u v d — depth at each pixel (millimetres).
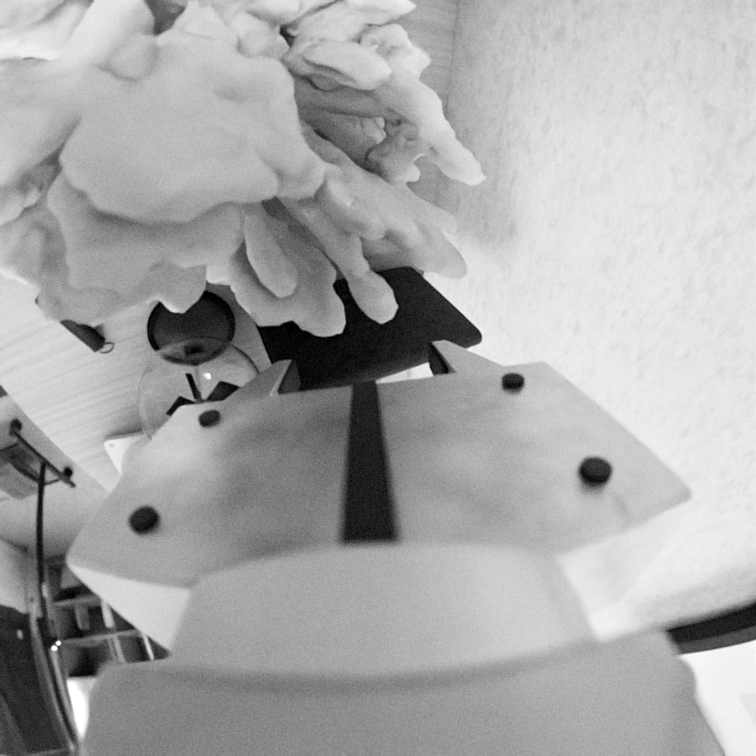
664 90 78
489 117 182
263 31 59
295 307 124
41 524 732
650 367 150
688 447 134
